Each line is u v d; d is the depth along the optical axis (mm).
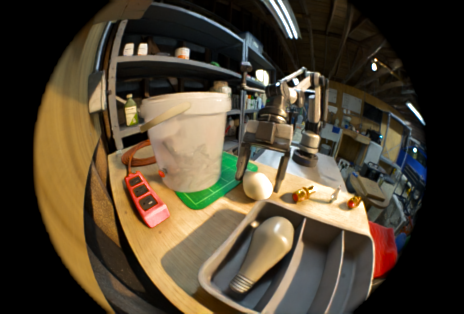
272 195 256
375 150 1457
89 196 146
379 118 1311
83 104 92
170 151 309
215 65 856
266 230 123
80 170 65
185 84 1200
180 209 210
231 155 429
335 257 82
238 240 149
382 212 537
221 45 1048
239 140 1442
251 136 241
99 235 135
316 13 661
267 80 2806
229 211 216
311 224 141
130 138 899
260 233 124
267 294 69
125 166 328
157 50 733
